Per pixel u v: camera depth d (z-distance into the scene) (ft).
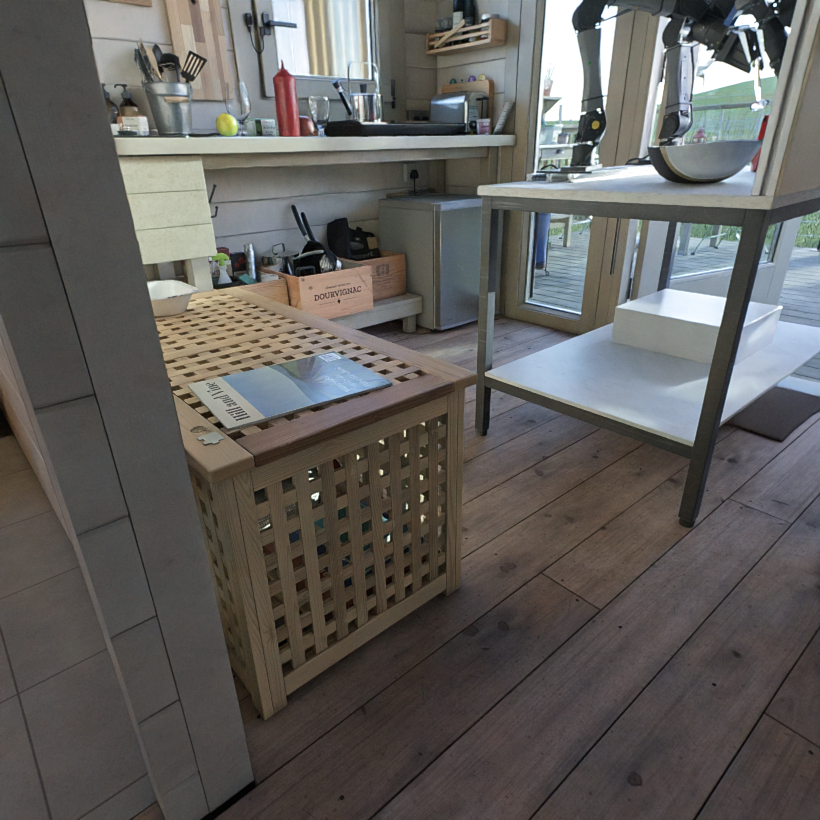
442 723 3.087
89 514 1.897
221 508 2.564
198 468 2.465
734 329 3.871
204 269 6.817
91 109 1.561
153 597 2.149
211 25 7.350
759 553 4.295
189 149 5.947
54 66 1.484
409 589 3.705
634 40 7.311
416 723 3.090
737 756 2.906
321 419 2.787
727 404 4.926
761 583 4.011
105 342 1.761
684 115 6.285
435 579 3.787
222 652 2.452
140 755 2.973
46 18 1.447
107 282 1.714
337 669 3.416
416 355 3.610
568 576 4.100
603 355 6.119
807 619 3.712
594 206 4.351
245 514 2.608
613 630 3.647
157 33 7.073
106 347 1.768
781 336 6.552
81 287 1.674
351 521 3.095
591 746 2.961
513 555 4.318
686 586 3.993
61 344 1.688
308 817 2.680
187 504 2.119
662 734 3.016
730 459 5.548
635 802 2.715
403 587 3.591
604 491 5.082
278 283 7.805
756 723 3.090
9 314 1.585
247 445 2.559
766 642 3.549
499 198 4.982
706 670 3.369
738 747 2.950
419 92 9.807
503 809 2.694
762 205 3.513
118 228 1.689
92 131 1.577
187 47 7.249
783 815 2.661
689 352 5.899
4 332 1.655
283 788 2.800
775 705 3.159
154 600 2.156
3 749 3.031
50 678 3.420
